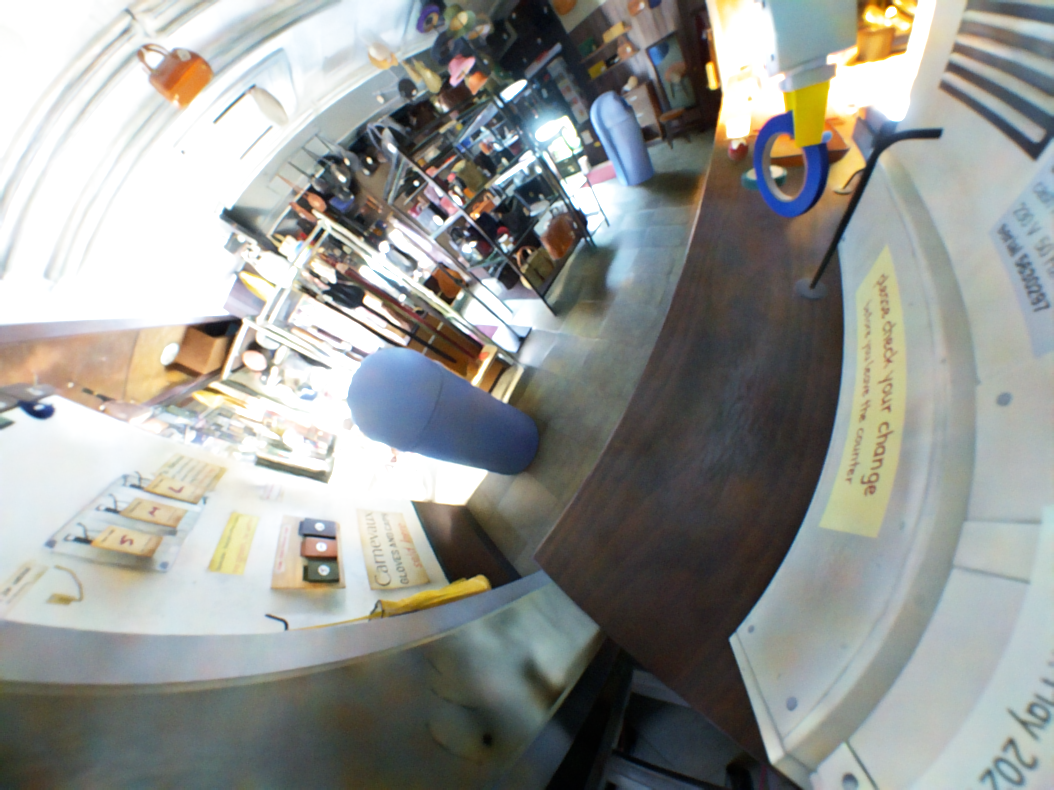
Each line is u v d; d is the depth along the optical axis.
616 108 1.145
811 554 0.054
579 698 0.125
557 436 1.278
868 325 0.055
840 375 0.083
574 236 1.611
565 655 0.183
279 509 0.548
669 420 0.177
